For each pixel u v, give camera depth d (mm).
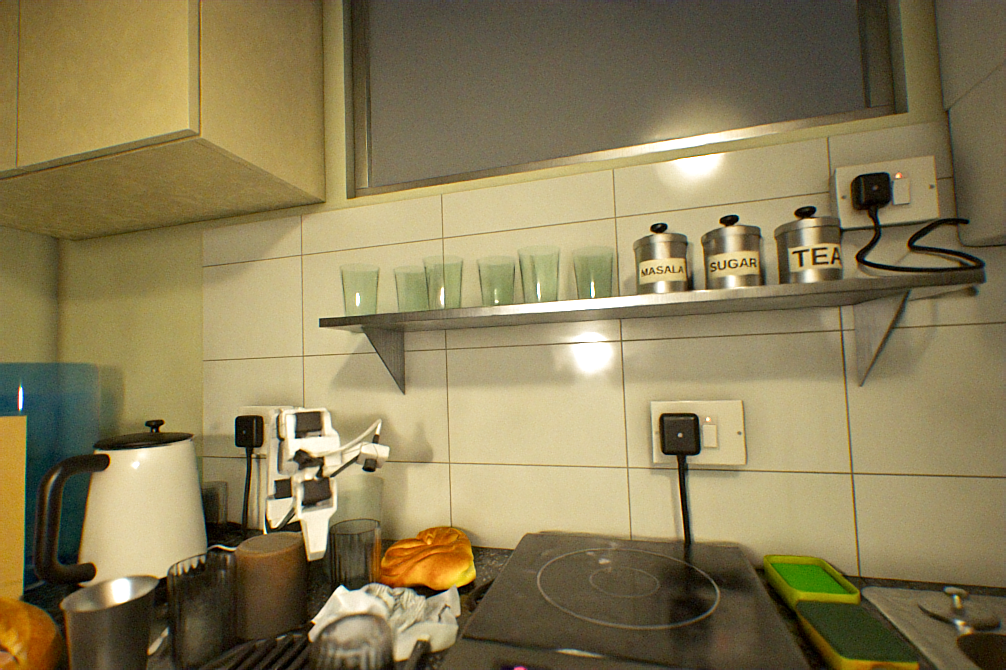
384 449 614
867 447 658
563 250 792
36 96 740
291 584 569
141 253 1072
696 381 725
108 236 1104
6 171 758
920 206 623
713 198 728
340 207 926
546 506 783
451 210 853
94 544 635
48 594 685
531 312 639
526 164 852
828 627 477
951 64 626
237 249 988
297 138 862
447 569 653
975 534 621
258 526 945
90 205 908
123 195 865
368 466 602
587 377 772
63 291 1140
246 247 982
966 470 626
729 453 676
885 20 703
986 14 563
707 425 678
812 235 588
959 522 626
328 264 923
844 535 662
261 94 781
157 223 1026
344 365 903
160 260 1055
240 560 558
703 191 733
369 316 709
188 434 726
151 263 1062
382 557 780
